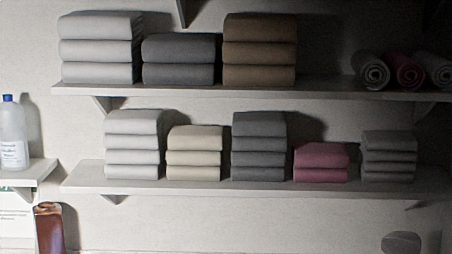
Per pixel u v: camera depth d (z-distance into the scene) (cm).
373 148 213.7
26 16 222.2
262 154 213.4
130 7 220.5
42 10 221.4
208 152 213.9
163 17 221.4
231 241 248.5
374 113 230.9
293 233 246.9
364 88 203.8
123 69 201.5
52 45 225.2
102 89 199.9
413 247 213.9
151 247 250.0
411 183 217.4
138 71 212.3
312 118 232.0
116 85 203.5
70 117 233.6
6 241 250.4
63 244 236.6
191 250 250.1
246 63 200.9
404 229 245.5
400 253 216.6
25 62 227.4
